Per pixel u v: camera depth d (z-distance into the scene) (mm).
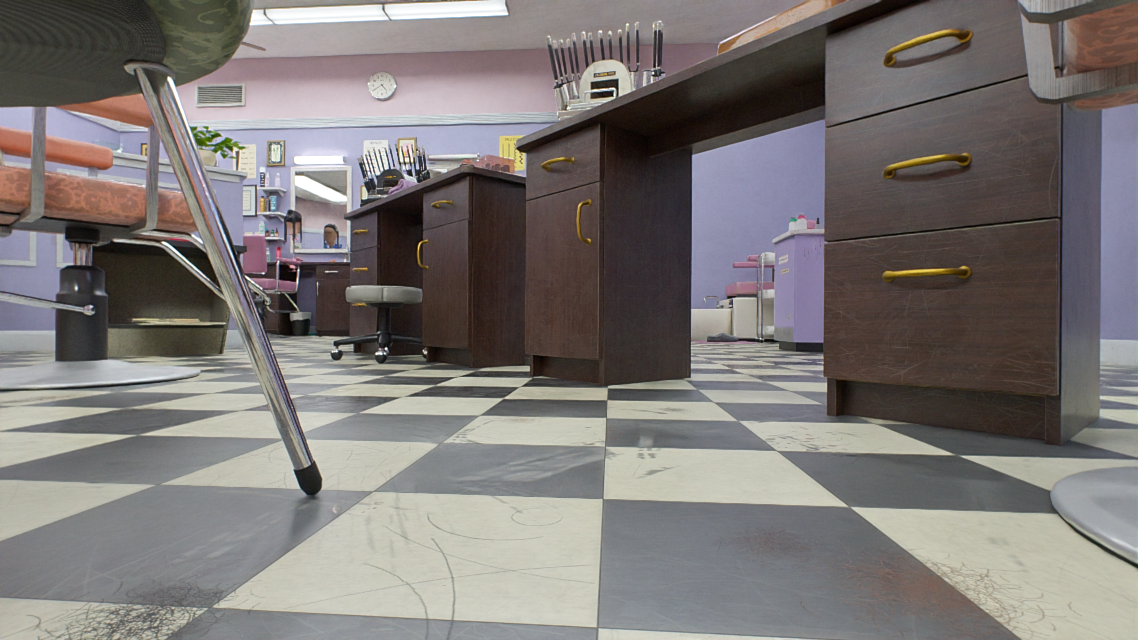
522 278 2254
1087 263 962
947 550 435
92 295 1601
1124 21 493
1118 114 2587
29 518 492
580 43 6280
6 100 552
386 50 6472
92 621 323
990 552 432
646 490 585
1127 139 2541
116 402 1180
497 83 6442
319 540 447
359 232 2934
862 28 1007
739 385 1581
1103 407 1202
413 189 2368
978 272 874
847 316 1025
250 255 5180
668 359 1718
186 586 368
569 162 1622
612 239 1559
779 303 3793
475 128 6463
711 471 662
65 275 1578
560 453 748
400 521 490
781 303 3749
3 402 1170
